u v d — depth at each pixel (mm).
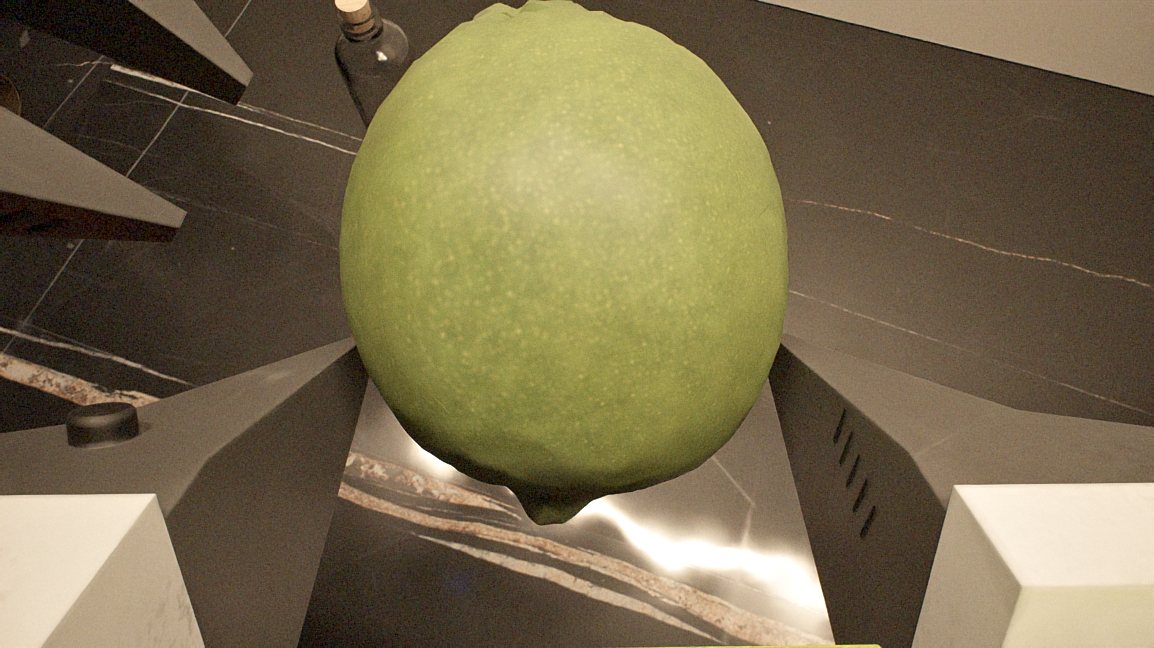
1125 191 436
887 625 77
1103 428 78
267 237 438
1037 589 54
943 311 414
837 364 104
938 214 434
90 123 467
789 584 369
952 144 449
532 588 370
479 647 362
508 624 365
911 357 406
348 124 462
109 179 92
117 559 57
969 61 468
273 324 420
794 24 480
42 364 415
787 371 113
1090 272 420
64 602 53
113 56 107
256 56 481
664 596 368
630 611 366
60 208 90
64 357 416
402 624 366
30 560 56
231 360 413
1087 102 456
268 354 414
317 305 423
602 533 378
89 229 96
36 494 67
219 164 455
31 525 59
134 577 60
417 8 491
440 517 383
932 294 417
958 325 411
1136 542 57
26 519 60
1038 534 58
